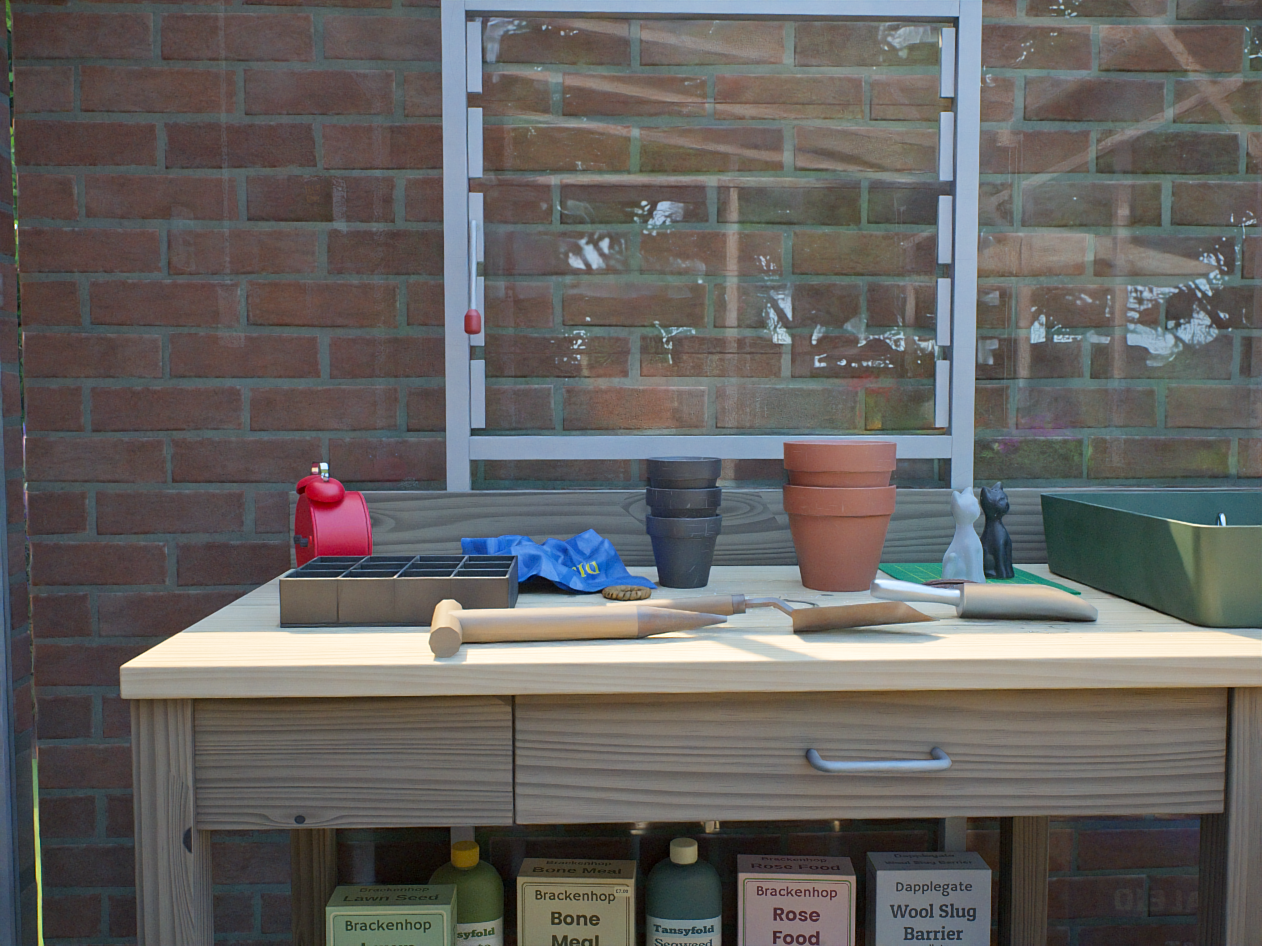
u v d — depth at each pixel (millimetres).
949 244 1553
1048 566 1520
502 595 1115
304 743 989
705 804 1005
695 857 1507
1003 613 1137
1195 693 1016
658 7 1508
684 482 1320
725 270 1685
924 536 1533
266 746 988
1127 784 1019
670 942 1494
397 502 1501
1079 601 1110
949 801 1013
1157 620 1144
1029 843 1536
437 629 975
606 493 1512
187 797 978
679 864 1503
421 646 1025
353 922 1392
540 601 1256
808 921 1488
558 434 1693
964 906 1502
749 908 1493
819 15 1521
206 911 1015
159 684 951
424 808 997
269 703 985
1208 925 1052
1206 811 1024
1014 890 1539
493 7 1499
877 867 1507
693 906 1490
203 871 1007
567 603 1243
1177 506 1482
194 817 985
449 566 1220
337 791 993
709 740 1001
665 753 1000
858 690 977
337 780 992
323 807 993
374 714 990
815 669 973
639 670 967
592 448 1542
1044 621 1140
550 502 1510
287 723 987
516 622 1031
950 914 1502
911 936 1503
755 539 1524
